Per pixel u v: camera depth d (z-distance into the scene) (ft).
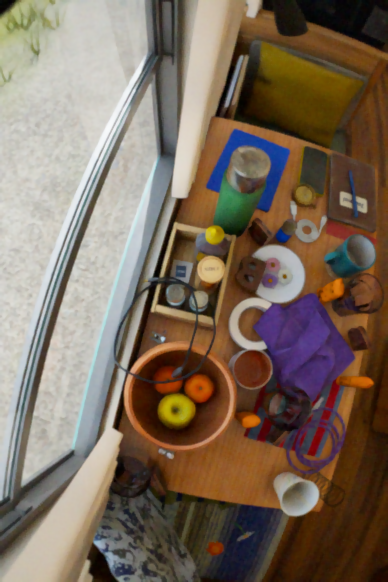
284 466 2.298
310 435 2.345
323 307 2.501
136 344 2.430
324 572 4.150
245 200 1.976
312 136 3.683
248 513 2.897
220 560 2.781
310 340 2.420
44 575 0.499
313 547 4.269
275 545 2.868
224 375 2.197
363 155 5.636
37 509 1.085
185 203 2.661
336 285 2.205
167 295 2.202
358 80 2.852
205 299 2.207
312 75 2.944
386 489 4.475
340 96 3.035
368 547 4.240
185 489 2.247
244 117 3.862
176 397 2.144
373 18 2.359
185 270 2.481
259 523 2.884
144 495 2.698
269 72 3.091
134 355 2.462
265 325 2.411
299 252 2.615
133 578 1.730
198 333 2.471
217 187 2.681
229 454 2.309
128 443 2.302
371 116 5.879
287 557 4.232
